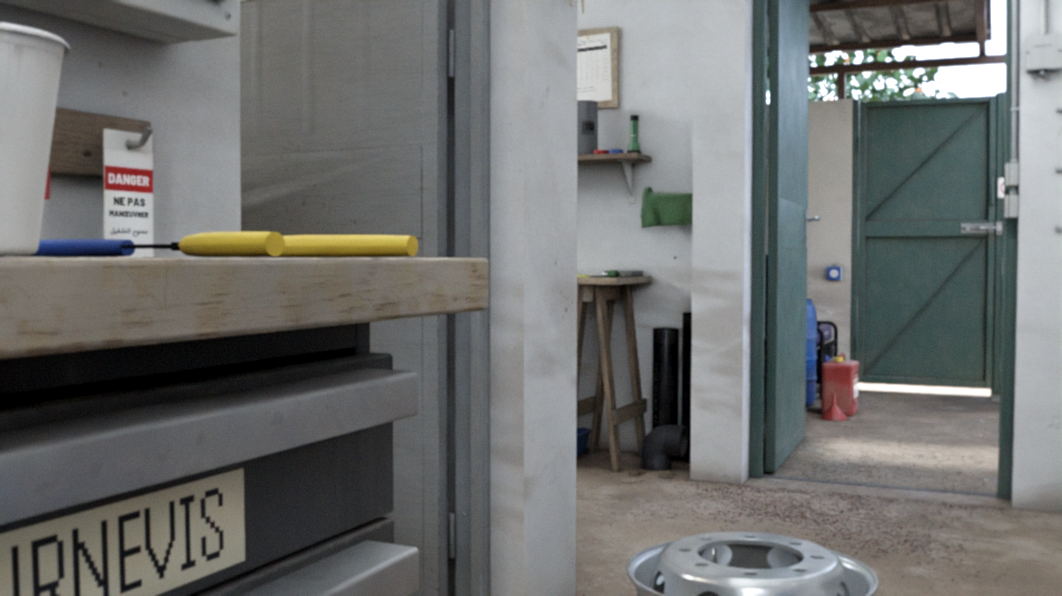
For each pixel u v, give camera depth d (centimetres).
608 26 450.6
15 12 103.9
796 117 442.2
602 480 394.3
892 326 659.3
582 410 435.7
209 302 37.5
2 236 39.9
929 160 644.2
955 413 561.1
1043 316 341.1
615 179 451.8
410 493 222.5
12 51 39.1
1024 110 341.3
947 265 643.8
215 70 131.4
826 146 668.7
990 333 631.3
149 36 118.7
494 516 223.4
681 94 437.8
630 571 216.8
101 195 114.9
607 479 396.0
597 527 325.2
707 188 388.8
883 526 324.6
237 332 39.0
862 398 622.9
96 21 110.7
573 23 241.0
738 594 196.1
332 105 227.6
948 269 643.6
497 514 223.1
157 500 42.7
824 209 670.8
